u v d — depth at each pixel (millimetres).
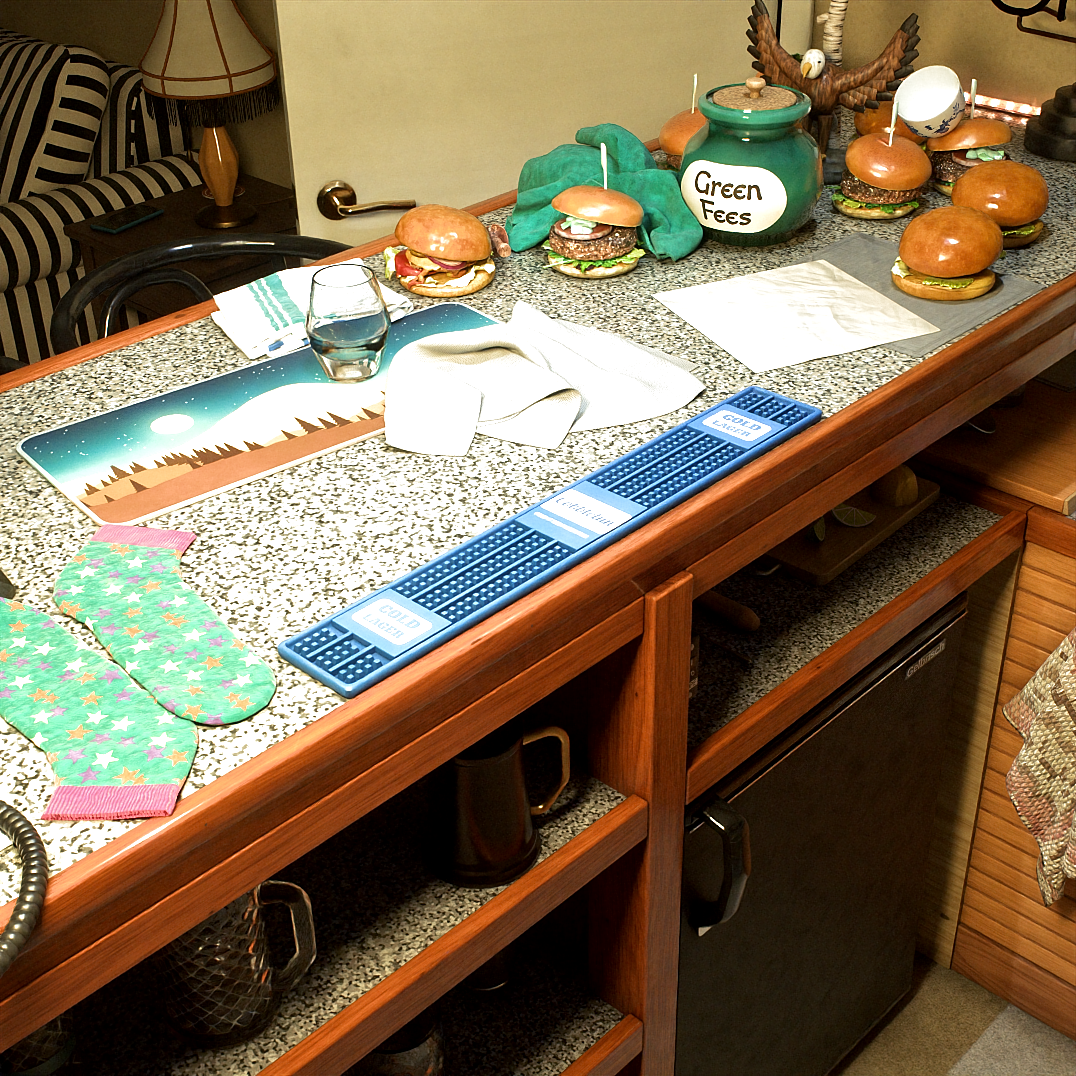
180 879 1031
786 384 1538
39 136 3520
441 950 1280
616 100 2505
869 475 1541
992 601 1947
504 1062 1561
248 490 1381
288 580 1254
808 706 1603
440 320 1683
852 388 1527
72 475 1405
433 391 1491
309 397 1529
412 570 1263
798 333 1638
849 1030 2069
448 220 1732
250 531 1321
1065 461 1919
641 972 1555
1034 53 2245
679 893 1542
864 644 1649
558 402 1477
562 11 2405
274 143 3623
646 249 1857
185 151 3684
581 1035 1588
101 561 1273
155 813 1009
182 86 3070
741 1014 1788
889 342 1613
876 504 1870
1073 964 2106
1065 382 2099
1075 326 1781
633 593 1308
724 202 1801
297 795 1087
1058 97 2100
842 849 1830
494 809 1325
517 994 1636
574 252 1772
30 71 3549
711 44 2508
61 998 989
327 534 1314
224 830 1042
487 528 1316
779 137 1789
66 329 1864
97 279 1982
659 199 1865
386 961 1287
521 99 2455
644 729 1395
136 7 3799
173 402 1527
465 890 1355
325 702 1116
